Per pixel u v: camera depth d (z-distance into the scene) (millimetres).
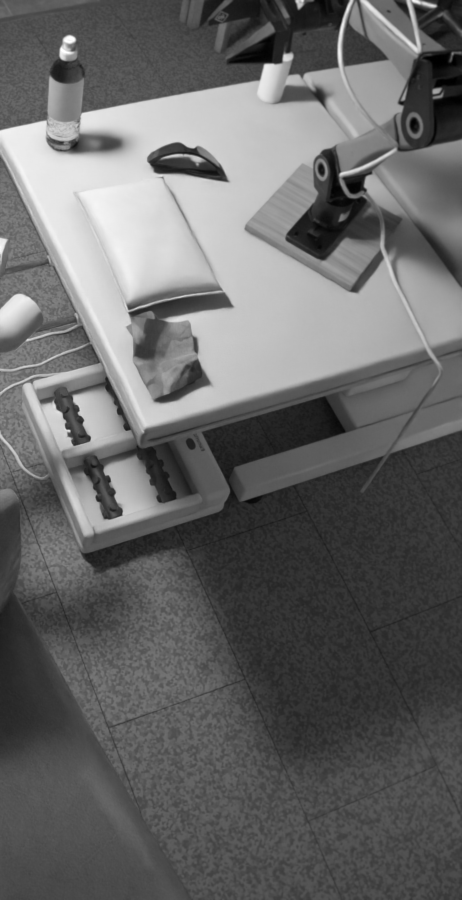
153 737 1758
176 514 1918
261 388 1414
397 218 1587
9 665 1354
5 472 2052
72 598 1903
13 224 2432
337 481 2045
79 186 1633
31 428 2077
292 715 1778
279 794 1701
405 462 2072
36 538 1973
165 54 2822
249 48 1382
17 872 1174
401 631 1865
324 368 1435
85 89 2724
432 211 1620
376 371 1457
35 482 2040
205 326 1474
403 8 3010
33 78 2749
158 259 1472
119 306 1493
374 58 2847
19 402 2146
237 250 1559
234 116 1740
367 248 1548
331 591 1911
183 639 1859
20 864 1179
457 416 2029
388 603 1897
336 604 1896
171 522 1951
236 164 1670
